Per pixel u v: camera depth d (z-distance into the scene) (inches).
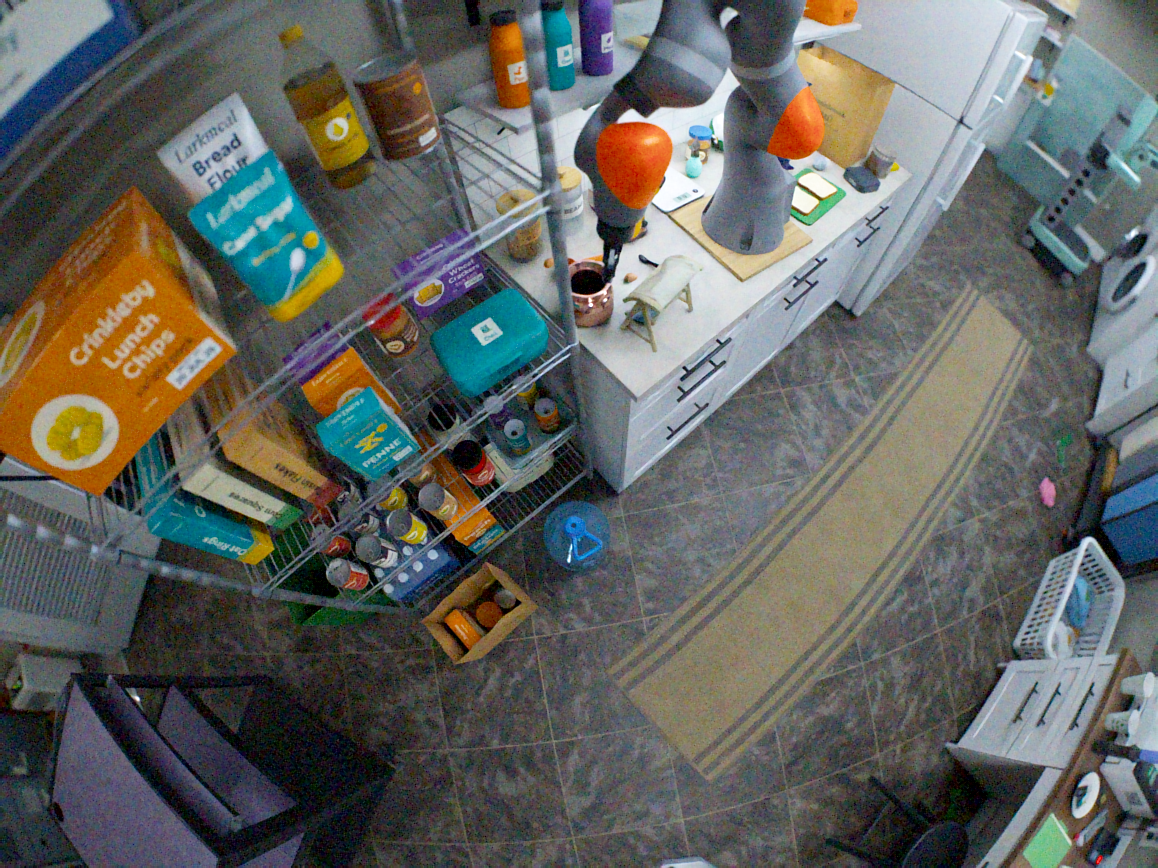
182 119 18.60
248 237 16.84
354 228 35.51
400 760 54.75
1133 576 48.49
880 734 54.96
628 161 25.66
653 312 40.73
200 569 68.94
